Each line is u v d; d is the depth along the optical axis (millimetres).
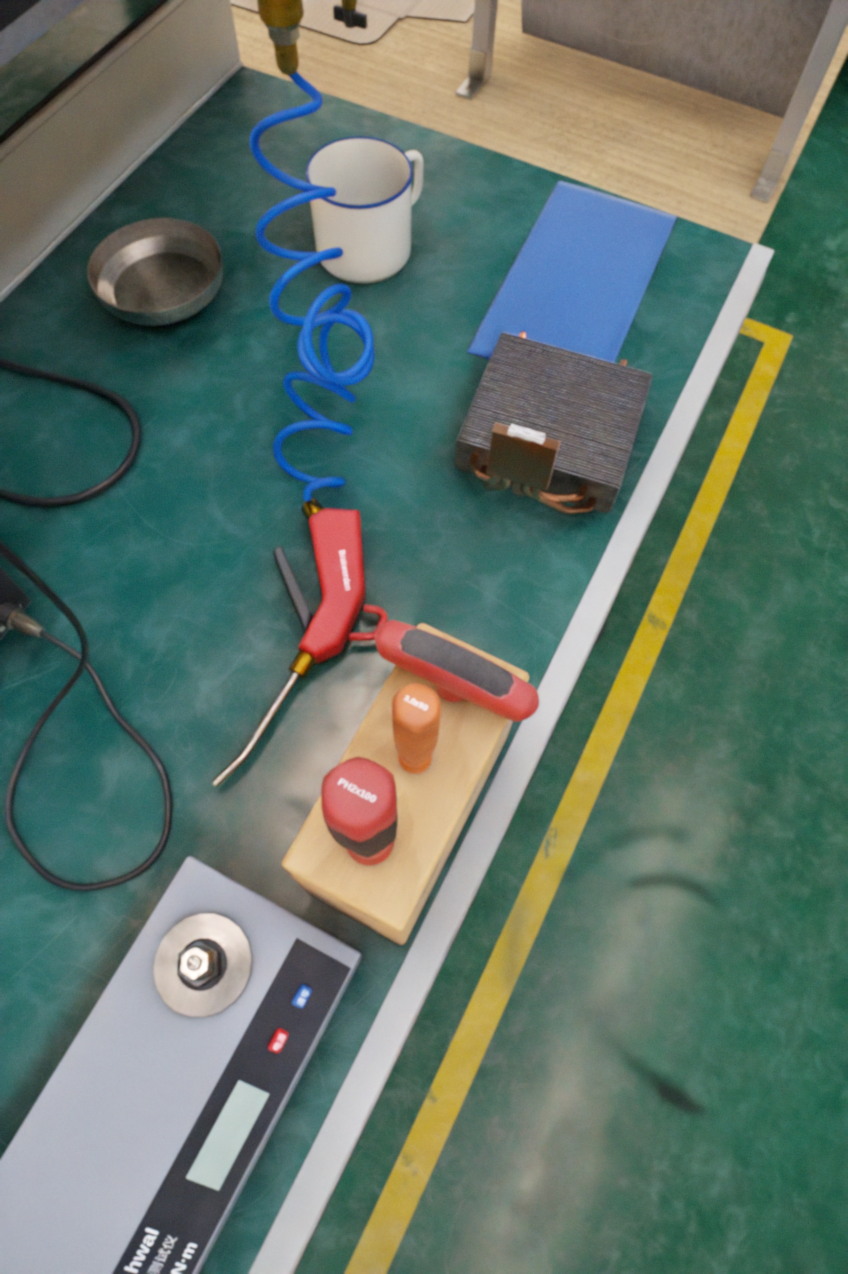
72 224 726
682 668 1435
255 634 570
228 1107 409
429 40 927
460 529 608
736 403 1683
